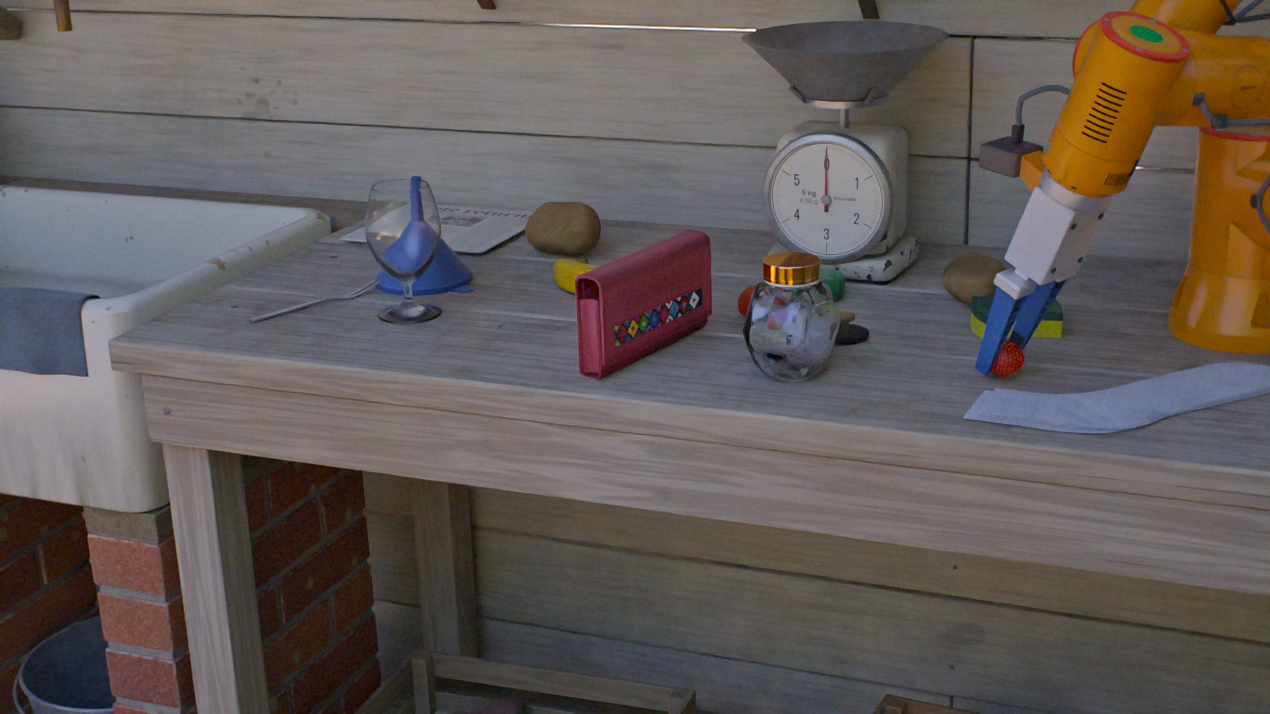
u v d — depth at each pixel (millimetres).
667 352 1791
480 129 2347
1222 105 1514
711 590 2439
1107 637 2234
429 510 2480
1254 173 1675
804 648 2411
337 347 1841
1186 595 2178
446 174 2389
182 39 2484
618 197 2300
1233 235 1714
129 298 1948
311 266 2140
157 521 2012
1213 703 2208
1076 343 1776
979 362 1677
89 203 2428
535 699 2445
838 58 1877
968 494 1568
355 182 2449
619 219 2310
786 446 1616
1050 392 1646
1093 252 2085
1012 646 2289
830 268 1996
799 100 2164
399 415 1779
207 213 2356
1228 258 1724
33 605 2572
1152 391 1627
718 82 2197
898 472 1587
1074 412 1583
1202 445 1512
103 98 2570
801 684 2433
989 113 2078
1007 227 2115
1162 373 1685
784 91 2168
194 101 2510
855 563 2341
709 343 1814
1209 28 1615
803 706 2443
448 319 1920
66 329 1952
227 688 2021
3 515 2496
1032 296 1666
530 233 2137
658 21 2200
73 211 2444
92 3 2522
